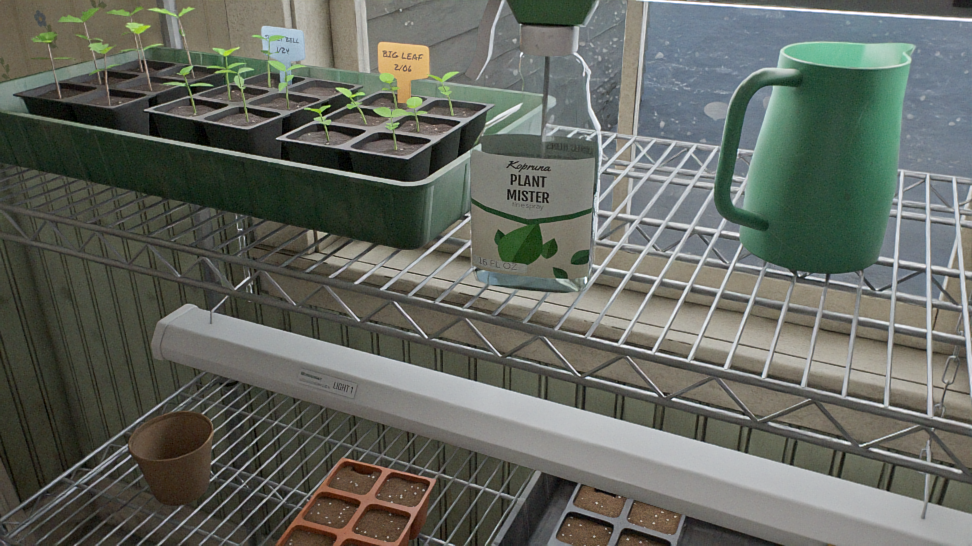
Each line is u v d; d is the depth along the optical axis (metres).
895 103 0.578
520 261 0.580
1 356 1.617
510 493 1.335
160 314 1.527
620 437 0.821
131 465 1.774
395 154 0.695
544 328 0.553
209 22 1.216
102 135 0.743
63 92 0.873
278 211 0.694
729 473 0.774
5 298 1.598
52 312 1.666
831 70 0.566
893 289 0.601
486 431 0.852
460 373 1.275
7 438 1.662
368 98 0.831
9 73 1.443
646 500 0.794
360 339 1.336
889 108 0.576
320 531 0.945
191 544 1.782
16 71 1.434
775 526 0.744
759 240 0.636
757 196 0.630
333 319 0.629
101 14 1.298
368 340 1.329
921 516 0.724
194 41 1.242
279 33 0.889
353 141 0.706
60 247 0.738
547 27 0.516
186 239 1.414
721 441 1.127
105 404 1.720
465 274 0.623
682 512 0.782
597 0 0.519
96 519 1.904
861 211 0.596
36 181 1.519
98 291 1.574
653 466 0.789
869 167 0.585
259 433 1.545
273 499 1.117
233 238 0.682
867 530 0.719
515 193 0.559
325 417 1.450
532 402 0.873
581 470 0.812
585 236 0.569
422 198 0.630
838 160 0.583
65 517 1.822
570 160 0.542
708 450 0.804
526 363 0.571
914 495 1.041
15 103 0.892
